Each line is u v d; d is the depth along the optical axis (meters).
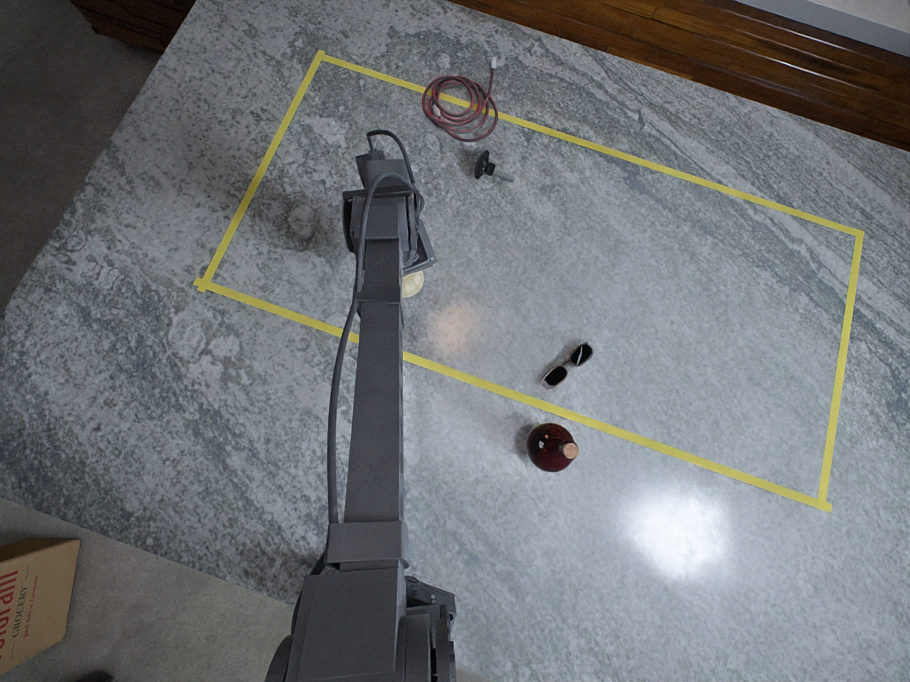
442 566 0.674
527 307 0.776
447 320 0.763
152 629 1.294
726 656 0.666
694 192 0.845
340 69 0.868
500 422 0.728
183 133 0.819
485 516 0.694
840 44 0.851
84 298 0.740
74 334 0.725
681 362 0.767
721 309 0.794
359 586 0.196
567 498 0.706
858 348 0.790
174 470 0.686
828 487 0.731
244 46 0.869
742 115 0.892
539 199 0.825
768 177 0.861
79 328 0.728
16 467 0.675
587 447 0.726
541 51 0.902
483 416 0.729
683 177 0.852
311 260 0.775
